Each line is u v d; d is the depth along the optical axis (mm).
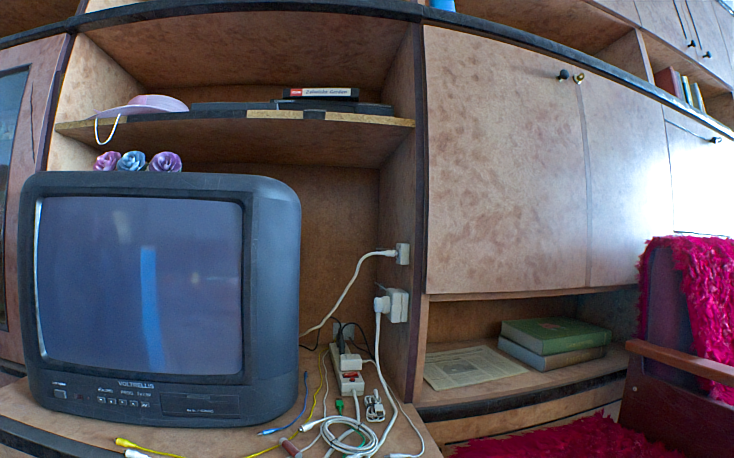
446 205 560
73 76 530
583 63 603
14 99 740
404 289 629
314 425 482
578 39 825
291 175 930
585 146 600
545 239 582
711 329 389
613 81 640
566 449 424
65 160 555
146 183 420
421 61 584
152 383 414
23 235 361
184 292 434
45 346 368
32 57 471
